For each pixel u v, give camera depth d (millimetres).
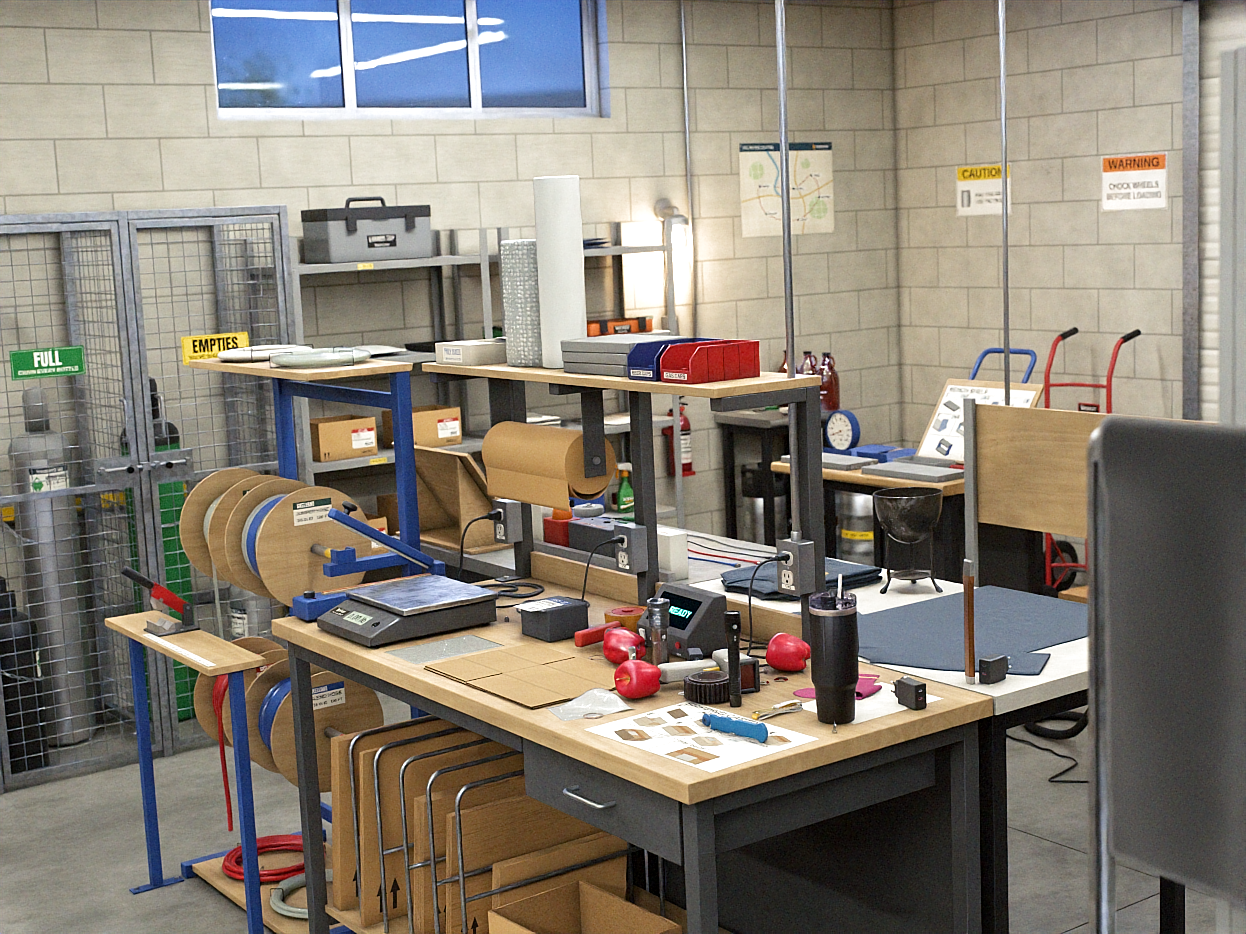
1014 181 8273
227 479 4930
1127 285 7807
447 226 7401
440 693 3569
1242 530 1517
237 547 4619
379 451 6987
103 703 6039
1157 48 7526
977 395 6277
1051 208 8110
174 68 6642
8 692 5942
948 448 6254
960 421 6276
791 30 8414
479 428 7586
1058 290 8134
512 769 4356
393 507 7046
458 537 5194
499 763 4327
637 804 3068
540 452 4145
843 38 8615
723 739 3119
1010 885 4672
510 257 4134
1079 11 7842
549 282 4025
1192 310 7441
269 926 4561
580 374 3889
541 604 3945
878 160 8827
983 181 8429
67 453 6295
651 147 7989
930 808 3562
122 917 4733
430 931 4111
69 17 6394
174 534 6533
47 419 5833
